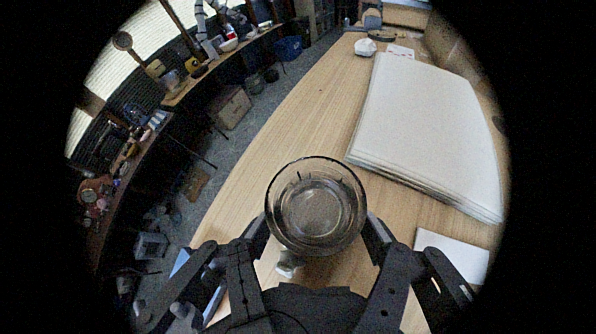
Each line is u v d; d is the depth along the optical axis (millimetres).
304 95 278
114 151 839
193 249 185
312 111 252
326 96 262
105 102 555
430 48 259
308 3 1602
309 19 1909
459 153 122
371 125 175
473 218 107
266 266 162
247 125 1559
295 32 1963
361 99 238
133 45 588
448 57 175
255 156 239
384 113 178
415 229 133
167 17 669
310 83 294
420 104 169
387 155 152
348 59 315
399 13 315
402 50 298
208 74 911
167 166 1458
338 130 220
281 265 132
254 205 202
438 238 114
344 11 2258
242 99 1508
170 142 1391
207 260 60
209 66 1011
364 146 165
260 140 252
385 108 181
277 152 231
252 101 1758
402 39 338
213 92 1620
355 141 171
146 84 883
